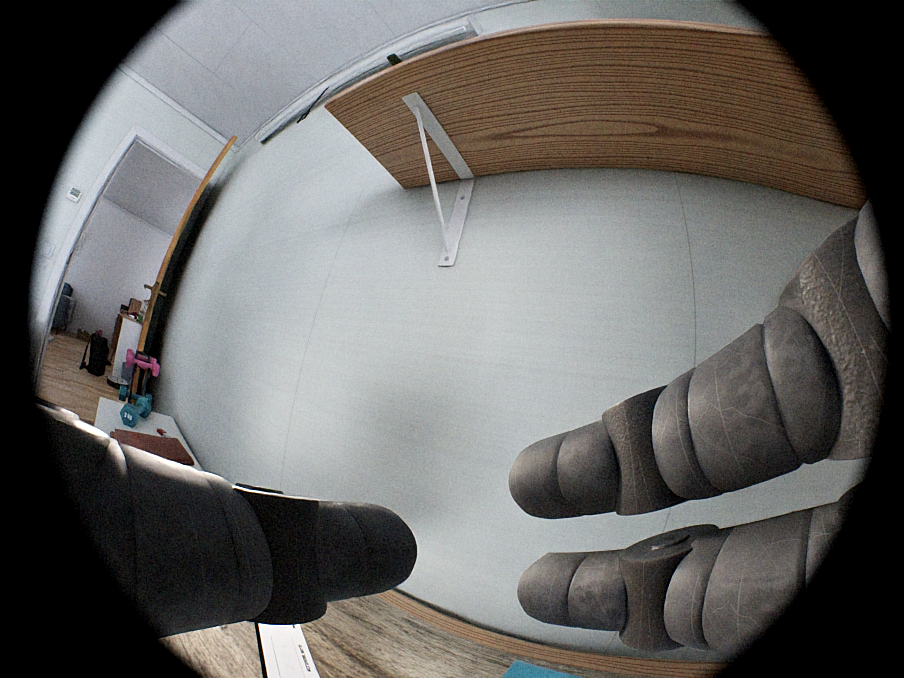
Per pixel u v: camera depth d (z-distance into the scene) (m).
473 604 0.247
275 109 1.462
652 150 0.275
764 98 0.123
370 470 0.355
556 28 0.168
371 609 0.216
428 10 0.818
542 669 0.135
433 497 0.311
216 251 0.963
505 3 0.711
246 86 1.194
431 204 0.446
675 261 0.271
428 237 0.426
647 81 0.189
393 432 0.358
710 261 0.252
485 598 0.246
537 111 0.281
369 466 0.358
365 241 0.487
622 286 0.292
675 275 0.268
